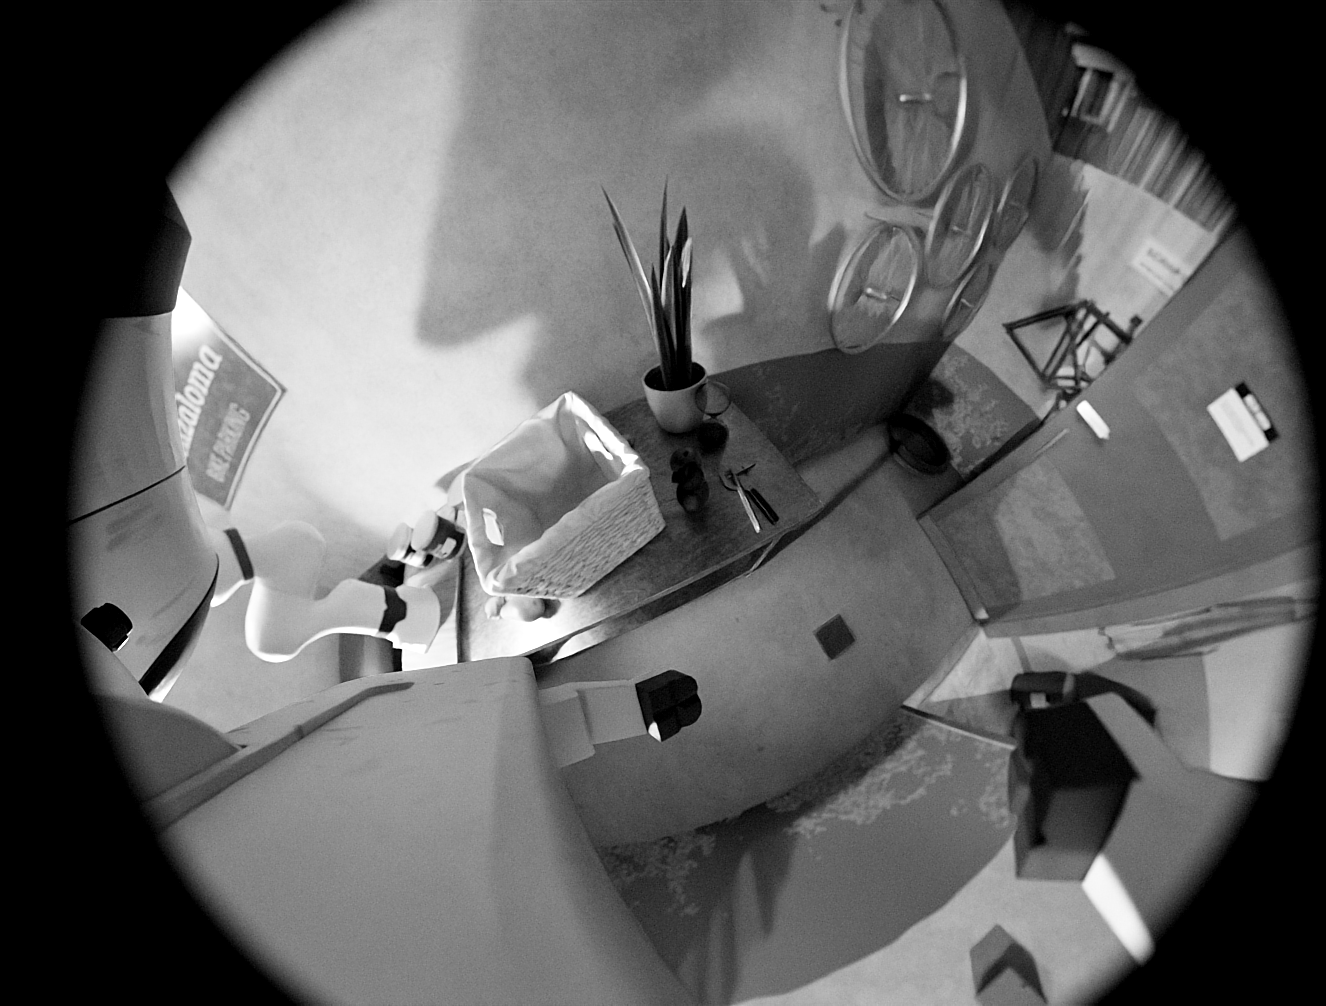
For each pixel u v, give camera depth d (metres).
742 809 0.709
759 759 0.832
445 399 0.353
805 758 0.806
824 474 1.488
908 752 0.549
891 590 1.124
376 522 0.413
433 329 0.234
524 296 0.292
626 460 0.279
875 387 1.147
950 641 0.931
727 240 0.338
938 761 0.410
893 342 0.831
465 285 0.212
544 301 0.321
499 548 0.278
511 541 0.321
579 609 0.399
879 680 0.926
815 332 0.665
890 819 0.325
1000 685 0.710
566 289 0.322
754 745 0.868
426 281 0.162
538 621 0.391
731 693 0.996
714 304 0.481
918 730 0.618
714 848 0.512
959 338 0.917
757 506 0.464
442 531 0.402
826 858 0.303
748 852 0.446
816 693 0.951
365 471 0.307
